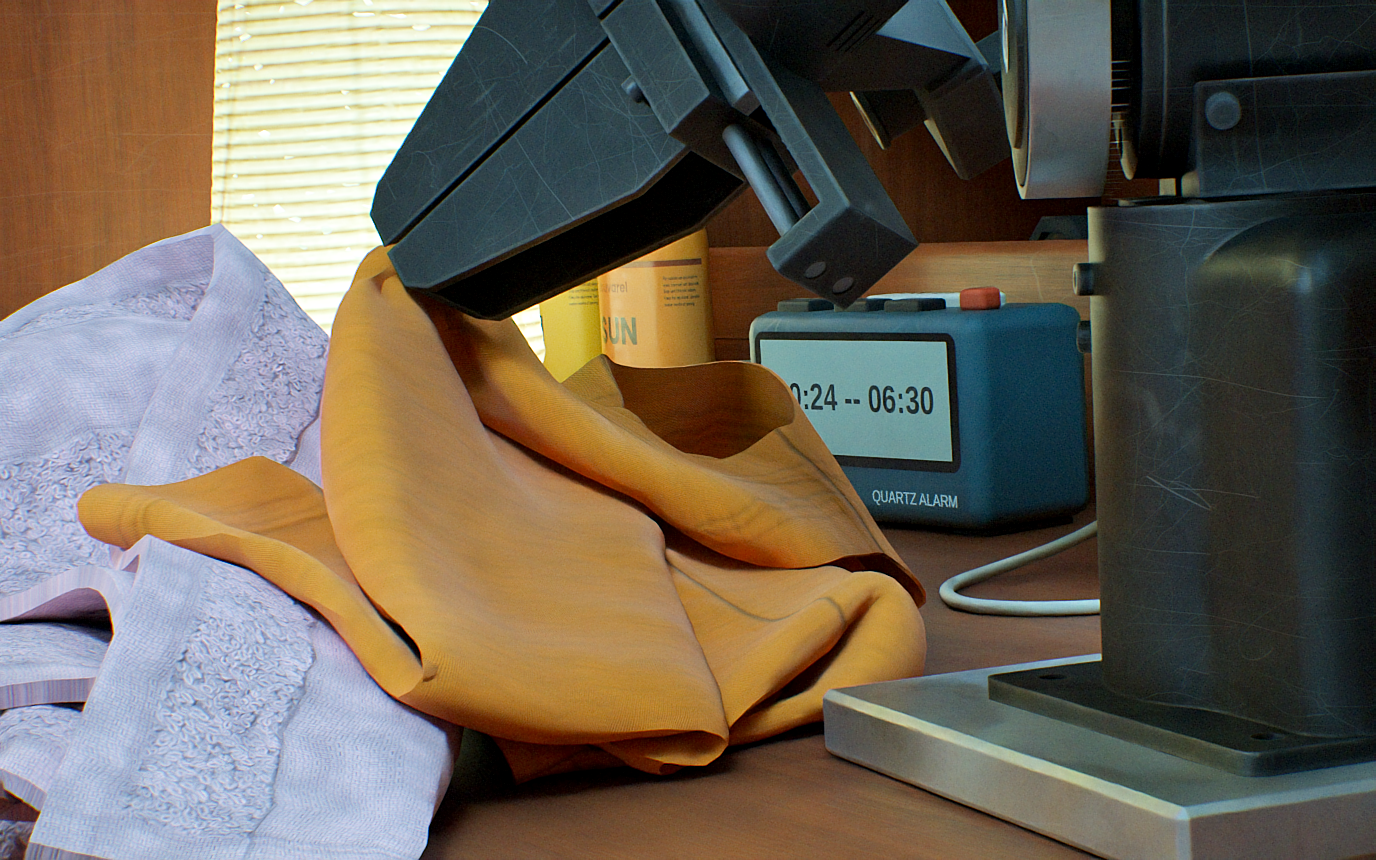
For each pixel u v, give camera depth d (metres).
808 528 0.650
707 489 0.643
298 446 0.644
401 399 0.601
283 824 0.470
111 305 0.684
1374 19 0.489
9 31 1.066
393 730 0.508
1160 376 0.500
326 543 0.616
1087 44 0.489
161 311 0.688
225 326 0.653
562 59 0.618
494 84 0.628
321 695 0.510
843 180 0.571
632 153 0.600
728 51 0.597
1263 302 0.476
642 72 0.596
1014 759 0.491
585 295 1.114
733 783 0.543
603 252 0.627
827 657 0.599
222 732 0.491
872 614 0.602
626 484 0.639
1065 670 0.544
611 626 0.565
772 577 0.648
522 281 0.638
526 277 0.637
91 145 1.084
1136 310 0.504
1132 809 0.455
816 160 0.571
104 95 1.086
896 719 0.532
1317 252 0.467
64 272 1.080
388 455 0.583
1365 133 0.493
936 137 0.672
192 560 0.534
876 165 1.274
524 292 0.637
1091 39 0.488
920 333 0.882
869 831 0.497
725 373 0.733
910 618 0.603
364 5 1.010
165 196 1.100
